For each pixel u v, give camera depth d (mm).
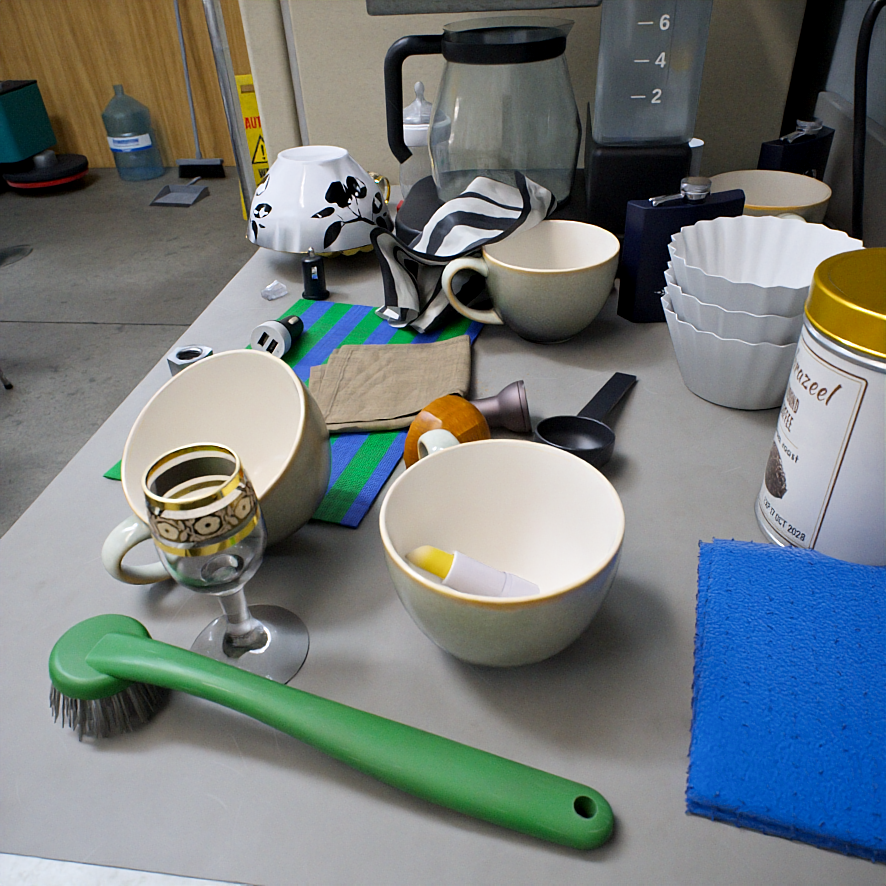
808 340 346
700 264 526
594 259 598
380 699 333
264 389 417
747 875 266
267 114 964
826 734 297
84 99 4321
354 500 442
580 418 471
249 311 669
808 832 271
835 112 775
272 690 300
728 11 830
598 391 510
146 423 398
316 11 885
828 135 700
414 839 282
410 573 293
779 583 362
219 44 954
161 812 295
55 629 375
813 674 320
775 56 849
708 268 530
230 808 295
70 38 4131
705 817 284
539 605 281
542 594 280
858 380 322
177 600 388
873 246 669
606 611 368
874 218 669
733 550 382
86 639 323
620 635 355
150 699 339
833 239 495
